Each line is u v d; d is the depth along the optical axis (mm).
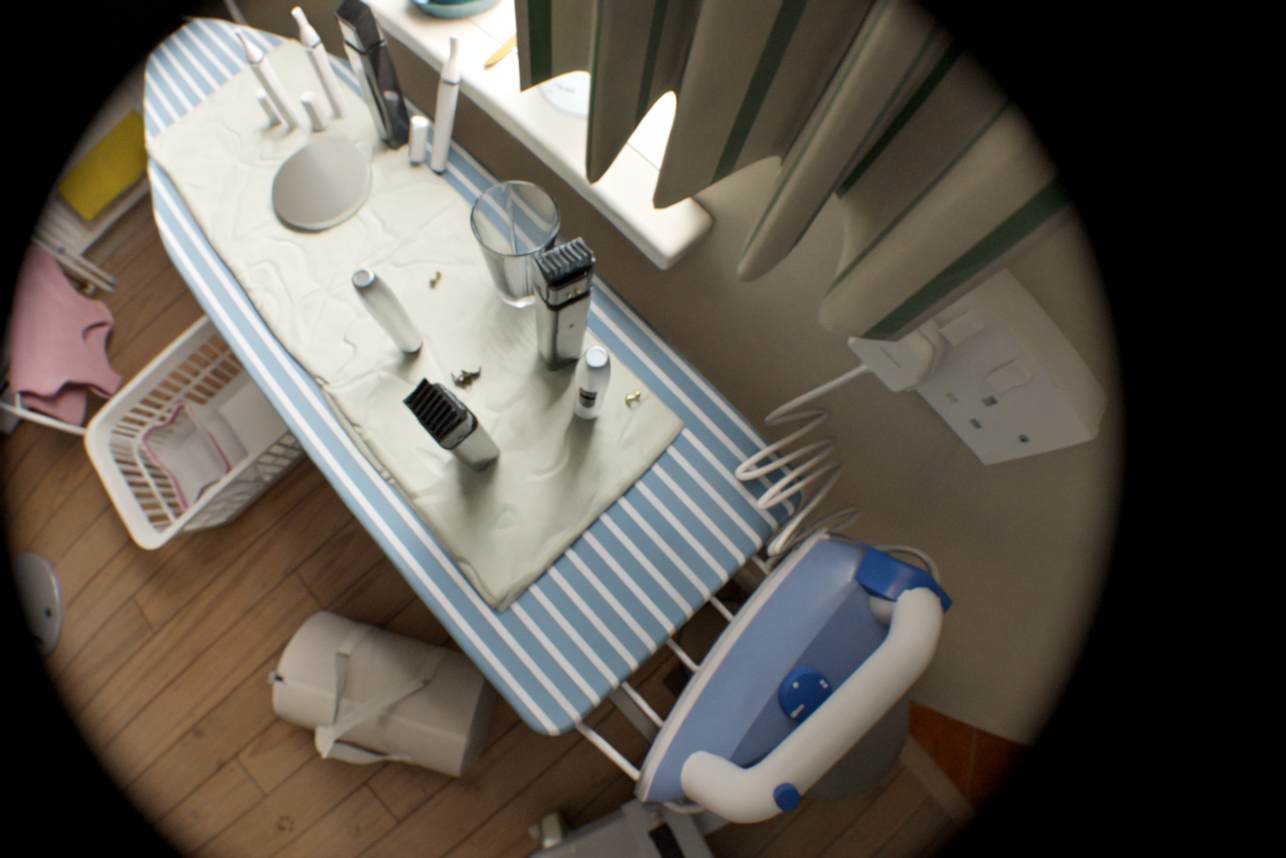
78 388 1177
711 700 379
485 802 1145
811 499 465
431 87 641
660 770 379
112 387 1257
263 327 479
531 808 1141
